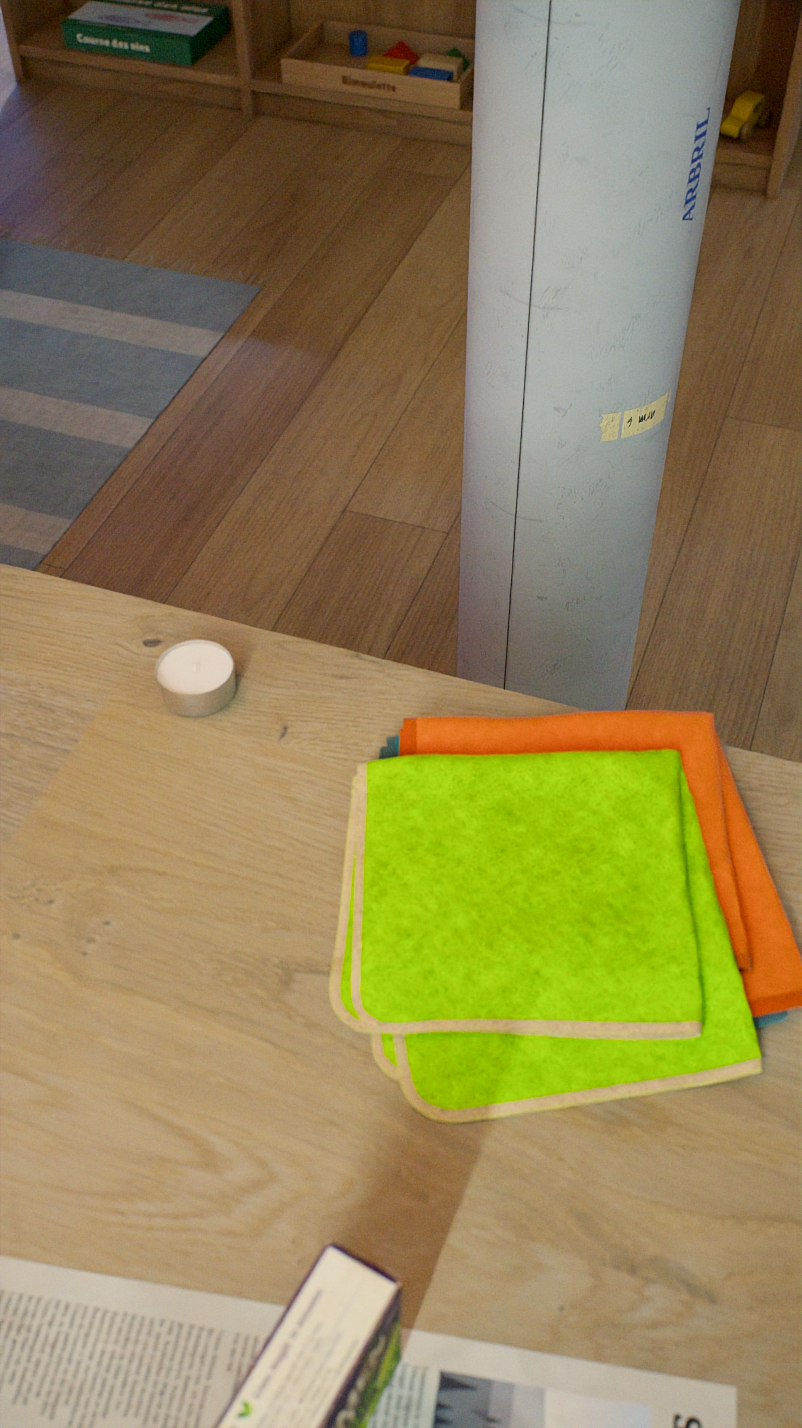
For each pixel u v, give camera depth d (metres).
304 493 2.027
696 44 0.745
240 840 0.612
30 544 1.949
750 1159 0.510
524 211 0.818
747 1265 0.483
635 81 0.747
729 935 0.558
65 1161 0.512
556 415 0.910
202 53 2.879
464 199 2.623
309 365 2.251
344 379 2.223
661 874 0.570
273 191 2.652
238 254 2.493
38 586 0.727
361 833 0.599
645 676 1.767
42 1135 0.519
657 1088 0.527
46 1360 0.464
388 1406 0.453
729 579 1.890
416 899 0.568
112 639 0.699
